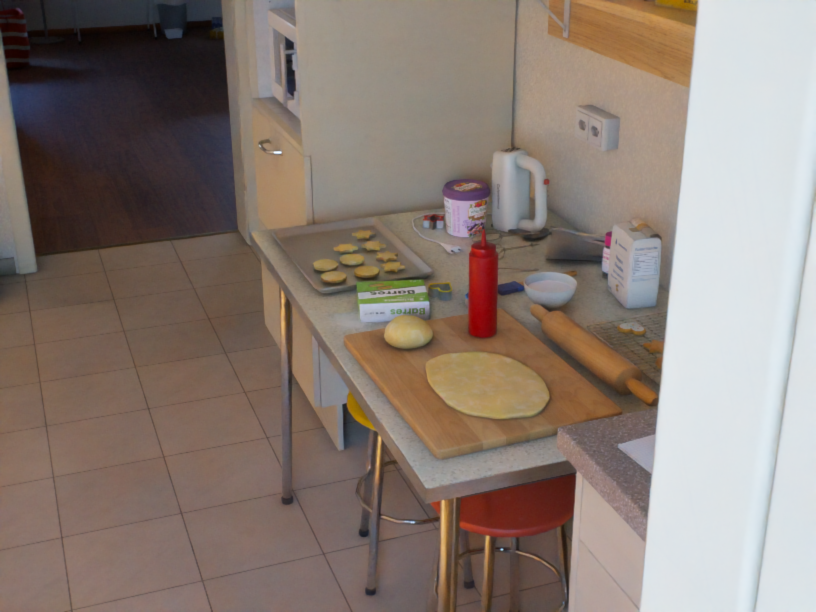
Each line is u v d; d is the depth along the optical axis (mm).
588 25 2573
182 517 2943
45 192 5431
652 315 2269
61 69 7967
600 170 2635
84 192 5431
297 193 2987
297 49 2770
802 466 91
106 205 5253
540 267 2508
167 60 8254
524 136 2997
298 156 2918
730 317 99
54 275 4468
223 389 3588
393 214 2838
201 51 8557
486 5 2883
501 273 2476
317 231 2715
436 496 1707
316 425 3376
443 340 2124
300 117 2839
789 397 91
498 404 1881
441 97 2936
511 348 2091
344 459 3200
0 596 2656
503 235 2644
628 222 2327
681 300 106
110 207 5227
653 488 116
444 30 2869
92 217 5099
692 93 100
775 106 89
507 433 1808
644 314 2235
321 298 2353
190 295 4281
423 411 1874
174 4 9047
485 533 2121
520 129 3014
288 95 3152
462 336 2140
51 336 3953
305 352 3170
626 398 1951
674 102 2306
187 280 4417
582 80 2656
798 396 90
